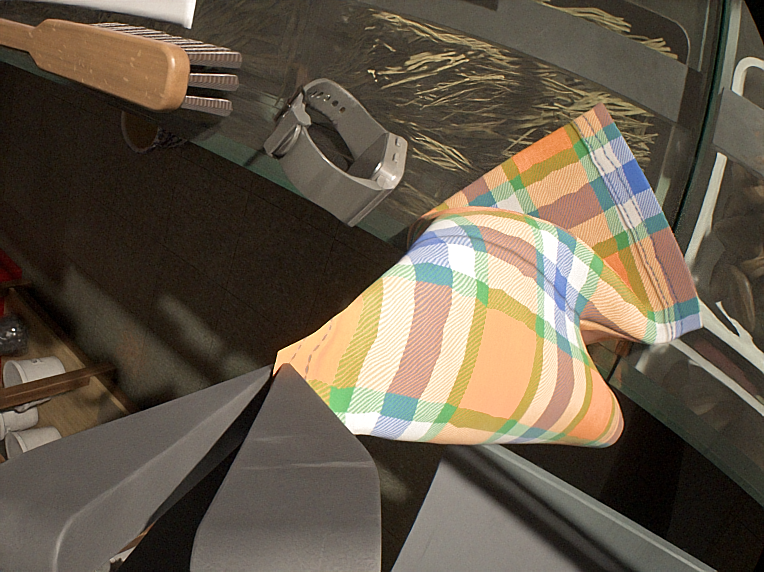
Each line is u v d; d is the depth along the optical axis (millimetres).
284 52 520
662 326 178
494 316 161
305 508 60
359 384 141
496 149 410
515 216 191
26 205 2759
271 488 67
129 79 355
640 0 355
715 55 325
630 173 185
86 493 72
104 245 2281
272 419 92
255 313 1708
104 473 78
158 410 104
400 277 149
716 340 679
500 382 164
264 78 592
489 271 164
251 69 571
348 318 138
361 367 140
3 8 982
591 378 185
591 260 192
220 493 68
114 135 2116
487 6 235
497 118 363
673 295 175
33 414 2726
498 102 354
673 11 353
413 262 156
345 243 1418
